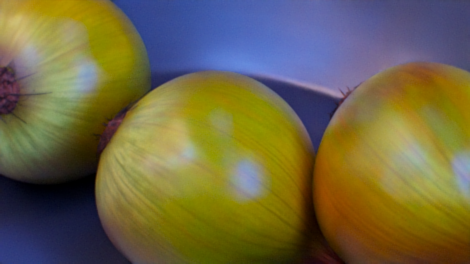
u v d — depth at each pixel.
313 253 0.456
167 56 0.569
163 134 0.429
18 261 0.481
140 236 0.436
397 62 0.545
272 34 0.566
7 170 0.487
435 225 0.414
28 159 0.479
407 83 0.426
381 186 0.415
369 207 0.419
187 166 0.425
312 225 0.450
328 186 0.430
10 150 0.477
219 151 0.426
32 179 0.489
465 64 0.528
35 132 0.472
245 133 0.430
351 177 0.421
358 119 0.425
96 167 0.492
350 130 0.426
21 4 0.479
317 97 0.555
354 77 0.553
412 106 0.419
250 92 0.442
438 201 0.412
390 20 0.548
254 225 0.430
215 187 0.425
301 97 0.555
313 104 0.551
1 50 0.471
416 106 0.419
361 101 0.430
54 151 0.477
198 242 0.430
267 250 0.439
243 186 0.426
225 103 0.434
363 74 0.552
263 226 0.432
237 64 0.567
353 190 0.421
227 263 0.436
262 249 0.437
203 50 0.569
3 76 0.468
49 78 0.469
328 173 0.430
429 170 0.411
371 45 0.551
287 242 0.443
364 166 0.419
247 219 0.428
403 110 0.419
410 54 0.543
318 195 0.436
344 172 0.423
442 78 0.428
